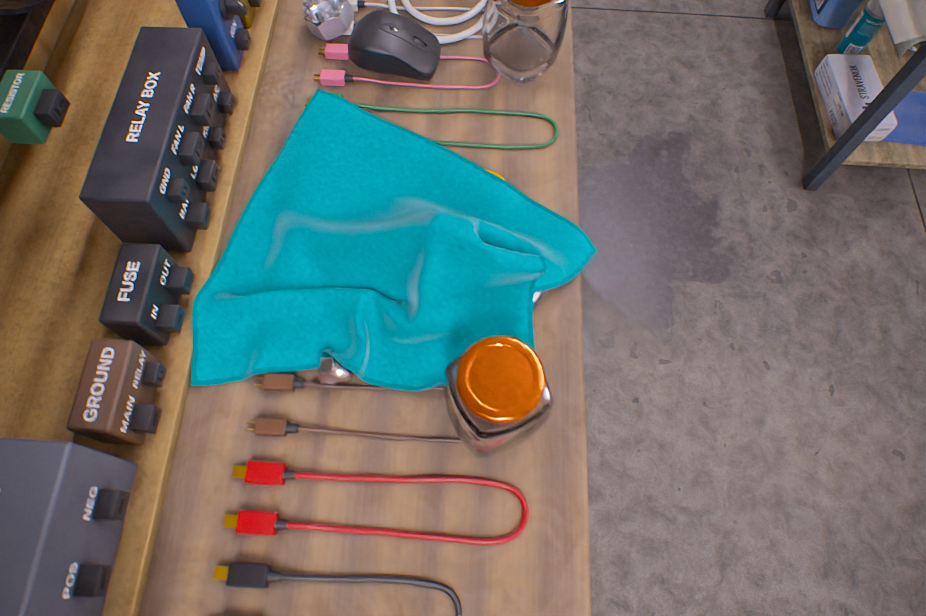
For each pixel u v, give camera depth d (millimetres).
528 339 533
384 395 515
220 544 466
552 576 460
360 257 516
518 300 529
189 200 542
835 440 1384
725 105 1775
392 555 465
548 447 499
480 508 479
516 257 483
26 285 538
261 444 497
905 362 1462
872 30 1570
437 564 462
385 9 696
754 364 1455
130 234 523
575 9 1924
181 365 510
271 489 483
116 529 448
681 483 1342
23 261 548
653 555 1282
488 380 412
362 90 647
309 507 478
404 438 497
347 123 615
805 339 1483
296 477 480
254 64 645
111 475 438
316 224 552
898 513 1320
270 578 448
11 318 525
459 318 506
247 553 463
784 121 1755
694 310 1510
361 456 494
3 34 509
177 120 511
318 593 453
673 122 1746
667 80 1810
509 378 413
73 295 535
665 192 1649
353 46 625
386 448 497
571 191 599
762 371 1449
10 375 505
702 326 1493
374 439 500
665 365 1452
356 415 508
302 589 454
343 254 524
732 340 1480
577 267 564
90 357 455
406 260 497
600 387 1428
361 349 504
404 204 572
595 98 1778
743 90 1800
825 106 1597
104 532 432
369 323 520
